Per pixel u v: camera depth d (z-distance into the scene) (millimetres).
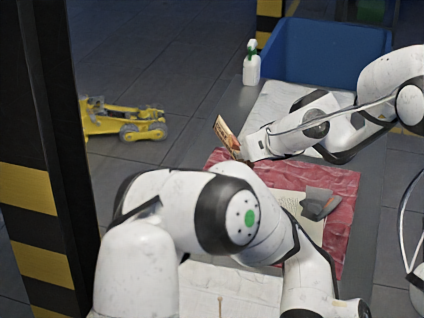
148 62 4517
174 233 698
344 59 3171
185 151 3443
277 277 1422
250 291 1384
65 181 1679
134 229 664
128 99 3998
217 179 690
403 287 2503
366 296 1365
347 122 1280
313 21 3114
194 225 672
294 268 1034
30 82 1256
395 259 2657
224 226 661
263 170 1812
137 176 773
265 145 1298
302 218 1614
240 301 1352
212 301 1352
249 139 1293
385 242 2759
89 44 4849
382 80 1029
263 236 818
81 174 1641
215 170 810
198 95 4042
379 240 2773
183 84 4187
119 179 3205
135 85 4179
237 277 1423
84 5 5735
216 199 665
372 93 1062
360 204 1668
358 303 995
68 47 1401
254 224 693
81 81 4246
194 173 727
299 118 1195
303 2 5773
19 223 1559
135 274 639
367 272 1434
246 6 5647
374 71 1050
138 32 5064
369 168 1822
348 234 1554
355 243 1527
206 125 2047
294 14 5461
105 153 3426
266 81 2341
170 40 4898
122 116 3536
